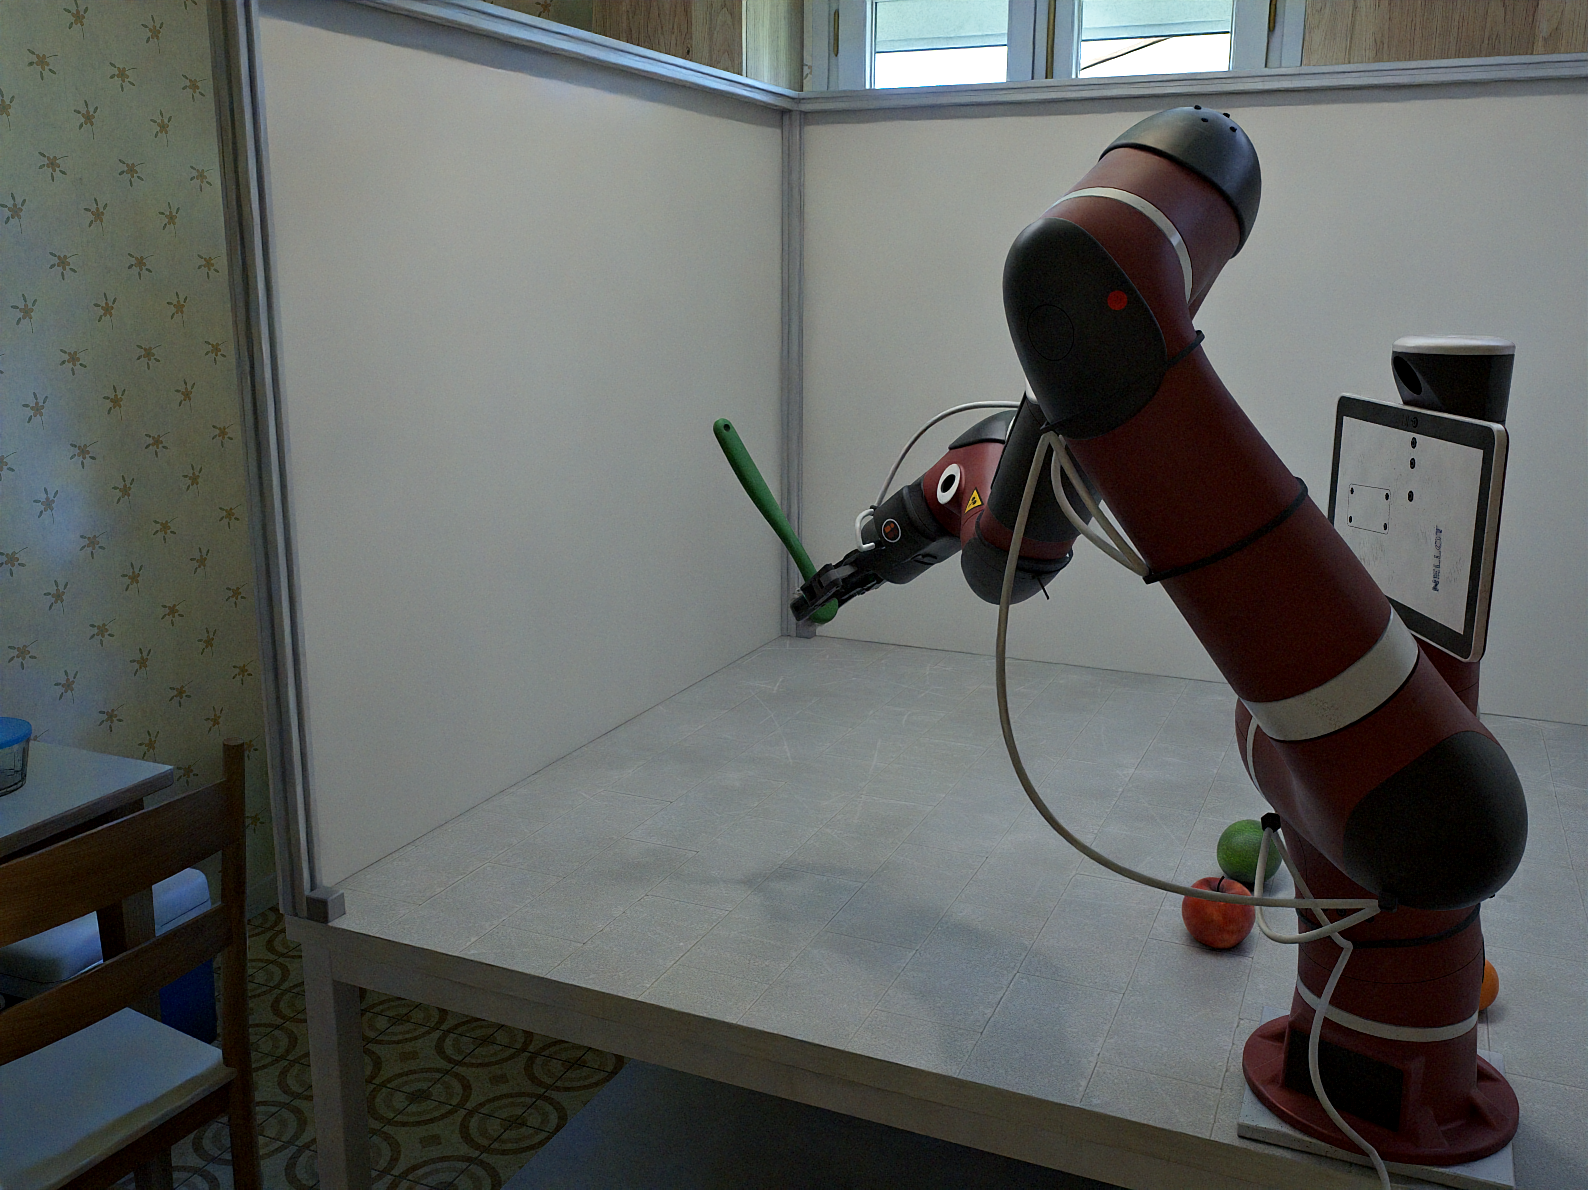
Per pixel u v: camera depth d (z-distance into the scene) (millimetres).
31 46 2494
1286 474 809
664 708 2174
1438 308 2083
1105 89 2187
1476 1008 1086
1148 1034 1250
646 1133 2010
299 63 1388
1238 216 861
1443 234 2061
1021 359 833
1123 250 786
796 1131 2017
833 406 2509
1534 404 2056
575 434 1907
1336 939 1048
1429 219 2065
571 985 1335
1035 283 796
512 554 1797
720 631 2374
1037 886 1550
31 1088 1718
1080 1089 1166
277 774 1440
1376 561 1082
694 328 2191
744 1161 1948
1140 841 1674
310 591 1469
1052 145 2265
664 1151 1970
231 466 3017
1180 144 847
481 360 1701
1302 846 1100
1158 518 814
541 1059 2617
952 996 1314
